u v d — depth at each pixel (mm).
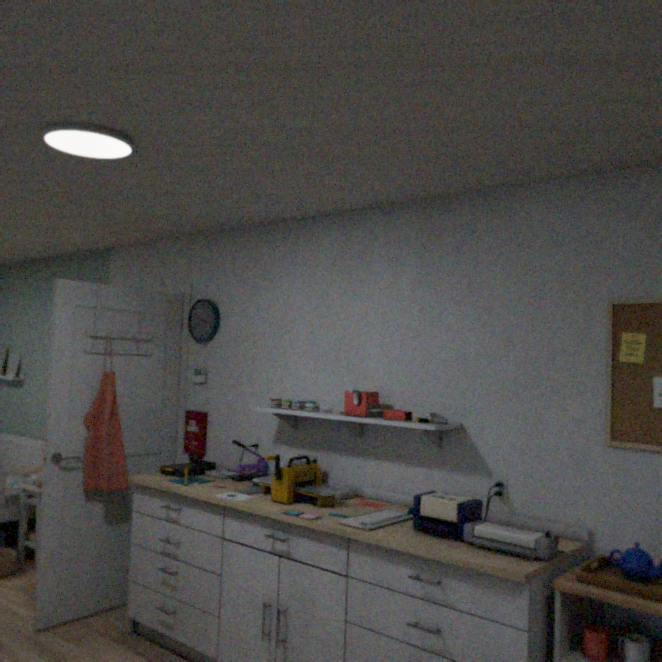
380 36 1707
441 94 2053
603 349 2737
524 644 2275
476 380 3102
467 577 2427
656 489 2576
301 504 3212
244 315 4174
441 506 2713
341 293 3669
